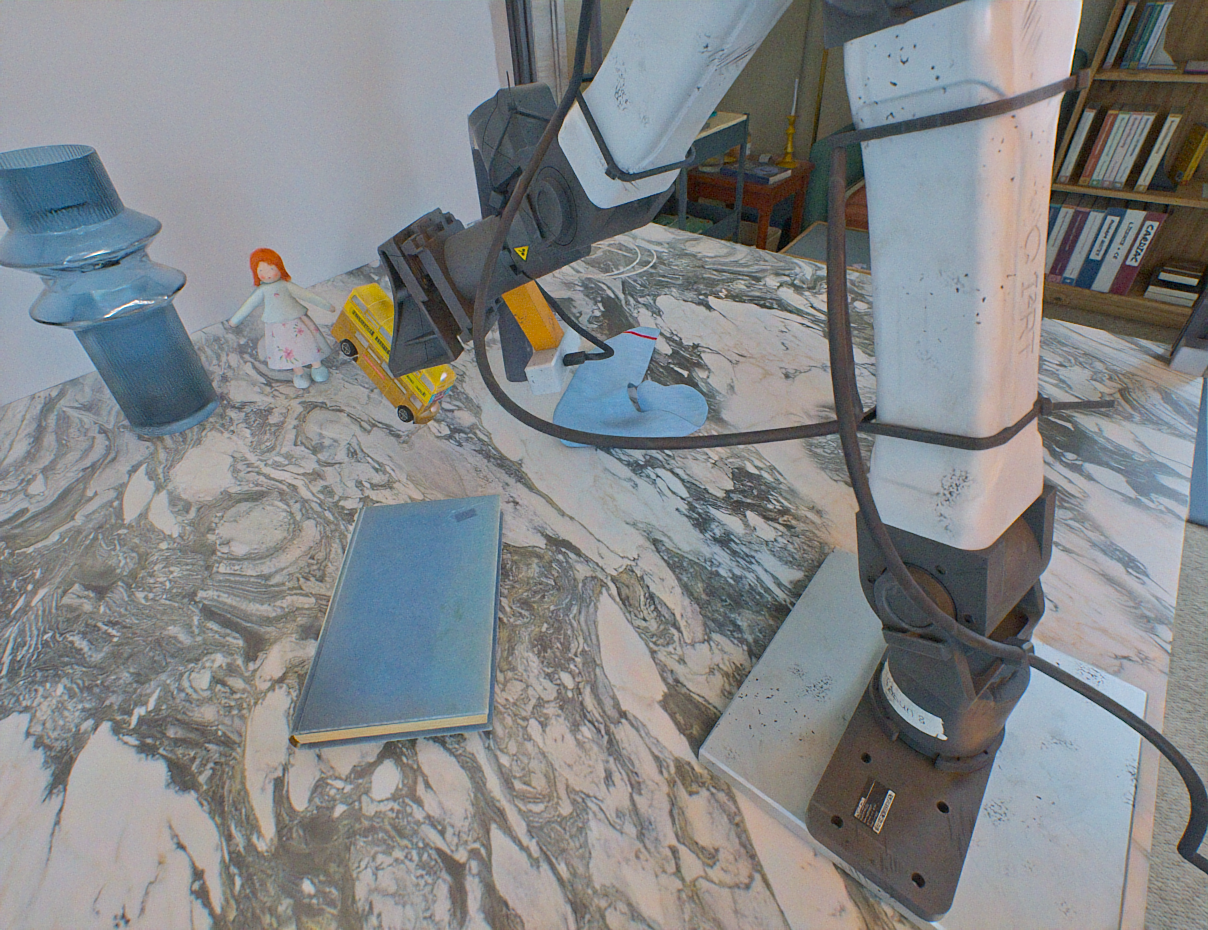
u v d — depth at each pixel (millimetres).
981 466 254
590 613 455
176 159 744
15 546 529
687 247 988
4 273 664
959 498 262
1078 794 336
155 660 437
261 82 785
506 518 533
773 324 782
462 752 379
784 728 368
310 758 379
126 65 682
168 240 766
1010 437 251
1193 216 2373
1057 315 2480
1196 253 2417
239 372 739
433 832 345
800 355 722
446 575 459
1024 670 317
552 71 1757
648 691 405
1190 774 273
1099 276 2405
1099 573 466
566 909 315
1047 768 346
